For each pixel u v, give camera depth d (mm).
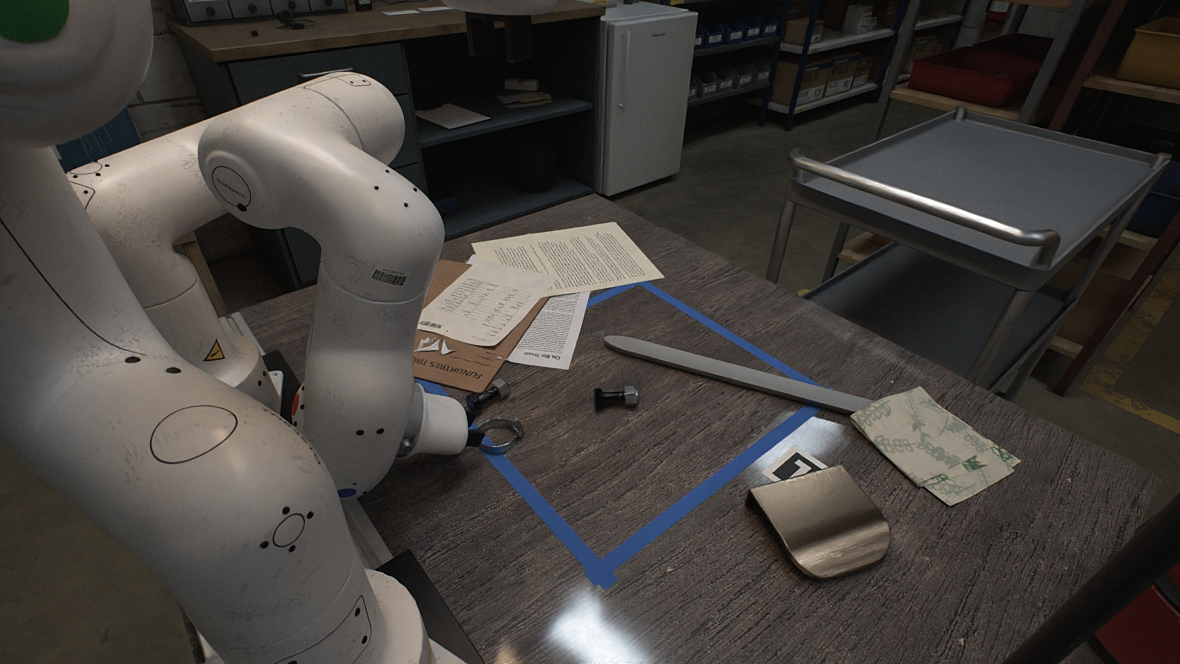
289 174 363
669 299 903
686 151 3701
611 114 2768
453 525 575
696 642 489
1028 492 620
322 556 277
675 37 2787
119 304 287
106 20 143
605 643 487
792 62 3932
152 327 306
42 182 247
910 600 522
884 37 4706
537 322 846
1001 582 537
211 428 242
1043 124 2352
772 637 494
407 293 410
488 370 756
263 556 243
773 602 518
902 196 894
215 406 254
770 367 777
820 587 530
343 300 404
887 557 556
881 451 653
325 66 1870
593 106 2693
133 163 476
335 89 420
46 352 261
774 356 796
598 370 766
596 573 537
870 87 4521
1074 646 333
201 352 547
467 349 788
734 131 4033
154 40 2043
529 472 629
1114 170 1226
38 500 1528
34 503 1521
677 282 943
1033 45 2276
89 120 152
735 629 498
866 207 1004
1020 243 800
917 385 754
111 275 284
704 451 657
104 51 145
